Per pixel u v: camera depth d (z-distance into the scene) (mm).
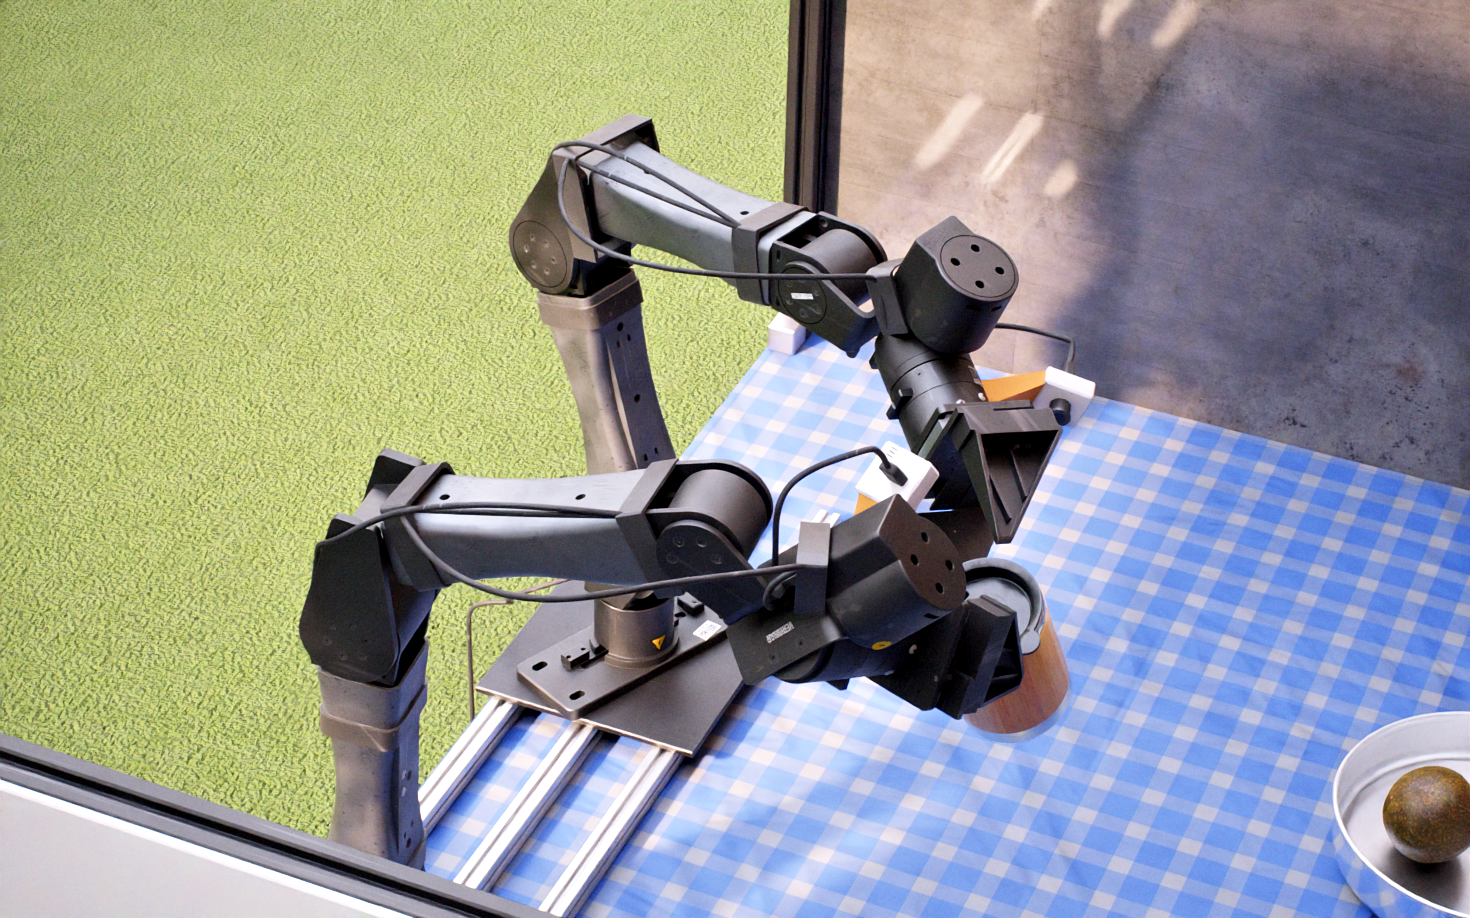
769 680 2529
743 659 1847
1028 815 2404
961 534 2125
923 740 2473
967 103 2762
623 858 2355
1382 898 2296
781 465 2773
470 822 2384
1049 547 2683
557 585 2582
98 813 1495
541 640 2523
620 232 2252
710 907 2314
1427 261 2659
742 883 2335
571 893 2293
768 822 2391
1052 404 2160
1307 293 2724
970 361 2130
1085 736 2481
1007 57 2720
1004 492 2034
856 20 2763
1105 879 2347
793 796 2416
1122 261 2784
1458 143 2588
